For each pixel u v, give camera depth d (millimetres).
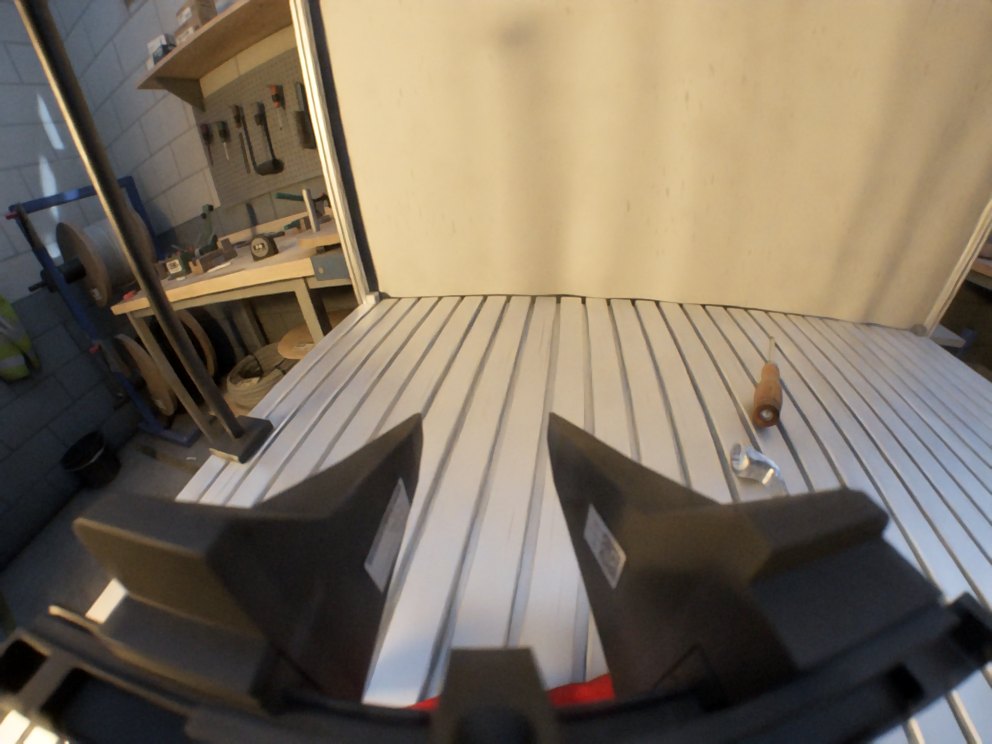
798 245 378
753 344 387
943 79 169
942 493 159
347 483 60
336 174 458
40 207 761
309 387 394
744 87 276
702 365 353
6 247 795
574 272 511
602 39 289
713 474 237
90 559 889
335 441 323
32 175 829
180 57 685
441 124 399
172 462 1403
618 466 67
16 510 869
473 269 541
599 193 421
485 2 285
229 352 2004
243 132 1049
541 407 326
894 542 147
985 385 237
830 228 343
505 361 395
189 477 1313
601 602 64
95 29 700
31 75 672
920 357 312
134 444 1547
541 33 299
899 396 264
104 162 138
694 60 276
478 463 278
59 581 777
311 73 345
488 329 462
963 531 129
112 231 1058
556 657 153
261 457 309
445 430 313
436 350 431
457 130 403
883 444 215
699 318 444
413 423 94
